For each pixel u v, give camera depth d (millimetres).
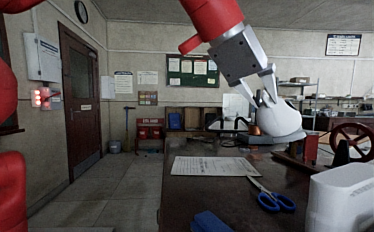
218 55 322
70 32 2310
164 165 708
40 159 1788
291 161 716
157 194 2087
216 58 327
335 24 3835
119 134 3955
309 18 3554
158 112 3981
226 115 4132
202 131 3760
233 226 356
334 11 3311
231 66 327
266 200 453
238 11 278
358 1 3029
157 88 3916
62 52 2132
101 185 2291
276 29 4002
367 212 284
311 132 704
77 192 2107
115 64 3772
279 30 4022
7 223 418
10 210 420
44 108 1781
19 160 430
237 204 434
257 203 439
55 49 1846
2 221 411
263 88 4148
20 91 1554
